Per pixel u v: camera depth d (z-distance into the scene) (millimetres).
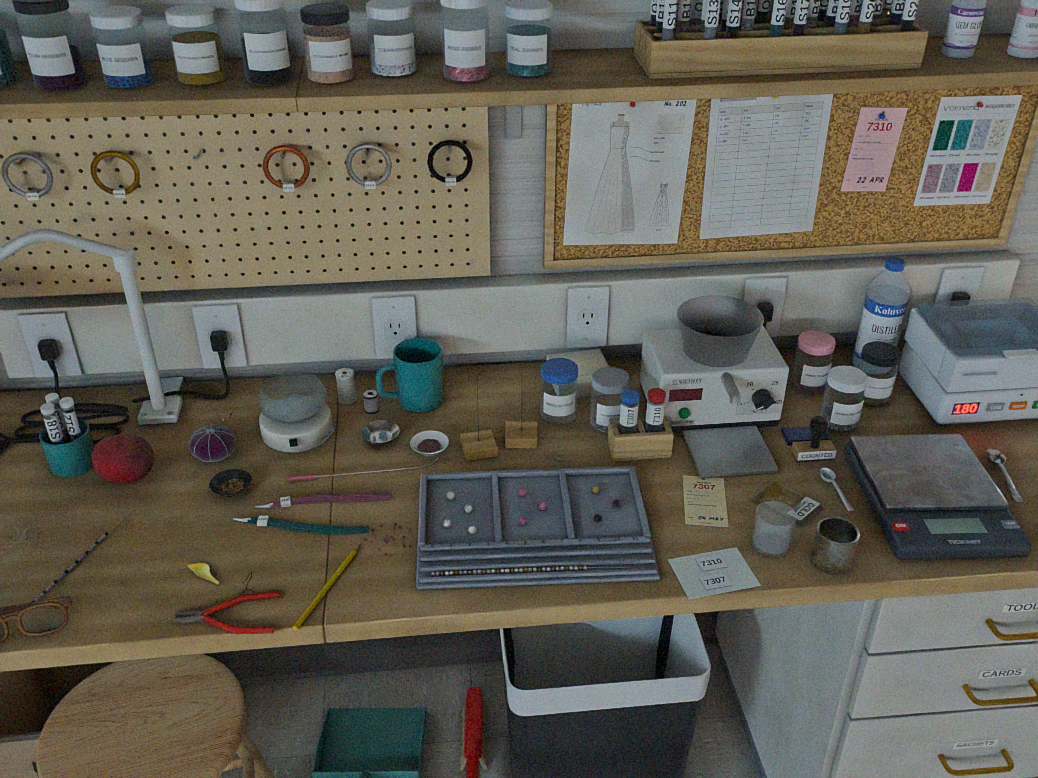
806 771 1701
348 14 1349
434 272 1660
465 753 1951
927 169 1674
